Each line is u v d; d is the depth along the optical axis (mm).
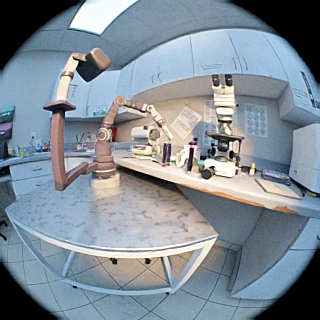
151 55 727
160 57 672
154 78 761
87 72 163
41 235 144
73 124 1297
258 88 393
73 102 1001
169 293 378
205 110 837
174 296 381
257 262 269
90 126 1531
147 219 298
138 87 900
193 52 484
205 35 352
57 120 139
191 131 966
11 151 508
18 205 161
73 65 117
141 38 816
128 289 427
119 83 1114
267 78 248
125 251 186
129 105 488
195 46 452
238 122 672
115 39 762
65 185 184
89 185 474
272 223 348
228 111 383
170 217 313
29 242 158
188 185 384
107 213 301
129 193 454
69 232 185
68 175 208
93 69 155
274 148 495
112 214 301
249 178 385
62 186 171
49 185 391
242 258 503
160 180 647
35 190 303
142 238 223
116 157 719
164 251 206
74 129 1332
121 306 259
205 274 550
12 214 107
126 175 696
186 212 339
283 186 242
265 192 226
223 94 373
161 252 205
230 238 779
